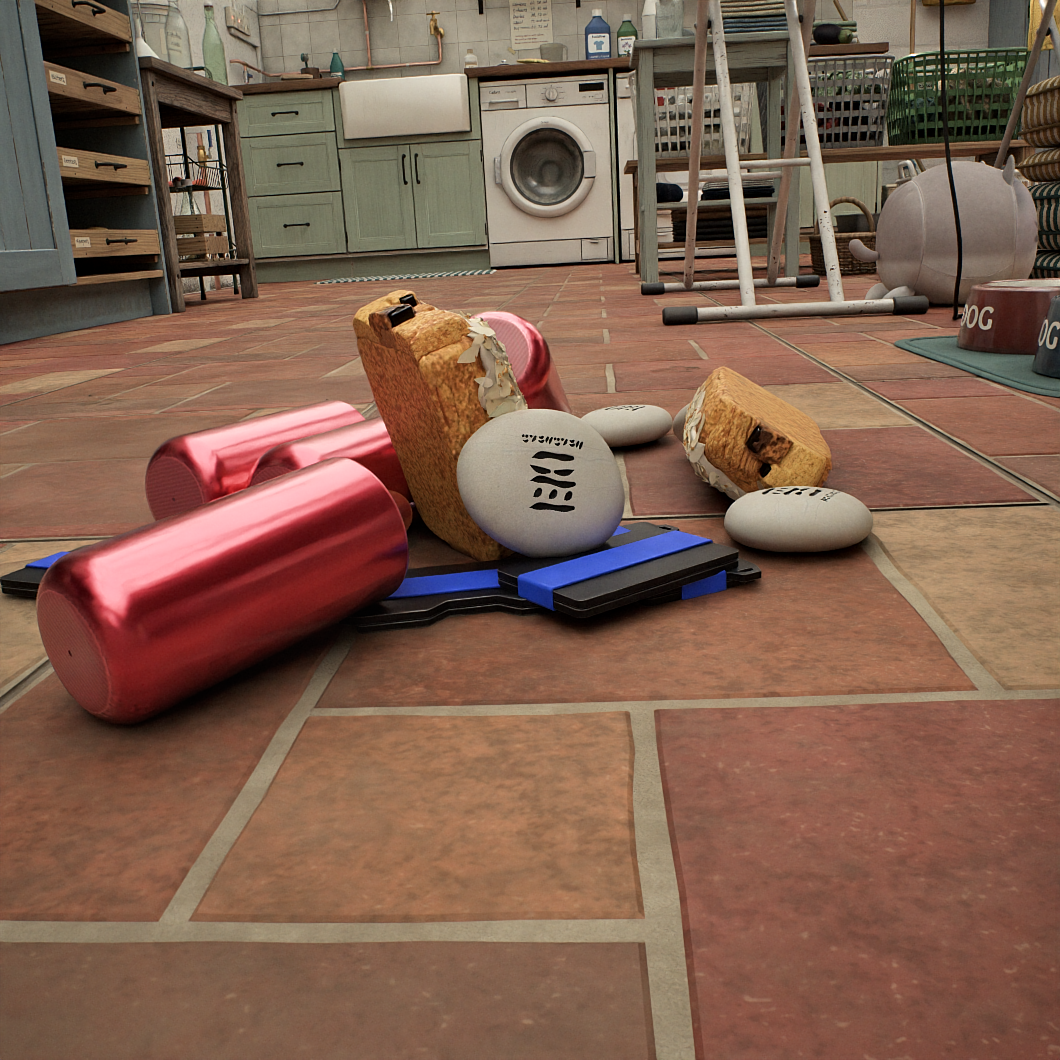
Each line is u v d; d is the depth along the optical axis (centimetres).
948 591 41.5
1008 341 107.6
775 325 153.4
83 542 56.1
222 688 36.2
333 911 23.7
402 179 487.2
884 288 182.5
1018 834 25.0
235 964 22.0
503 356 45.3
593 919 23.1
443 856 25.6
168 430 90.9
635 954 21.7
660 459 68.3
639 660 36.6
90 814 28.4
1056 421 73.6
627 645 38.0
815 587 42.9
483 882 24.4
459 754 30.6
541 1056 19.1
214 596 33.3
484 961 21.7
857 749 29.6
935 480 59.0
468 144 481.2
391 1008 20.5
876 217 327.8
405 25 522.6
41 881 25.3
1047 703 31.6
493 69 469.4
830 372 103.9
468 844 26.0
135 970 22.0
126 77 262.6
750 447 51.5
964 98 313.0
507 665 36.8
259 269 509.1
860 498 56.1
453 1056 19.2
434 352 43.5
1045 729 30.0
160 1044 19.8
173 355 162.9
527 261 496.4
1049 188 204.4
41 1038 20.1
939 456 64.8
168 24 309.4
